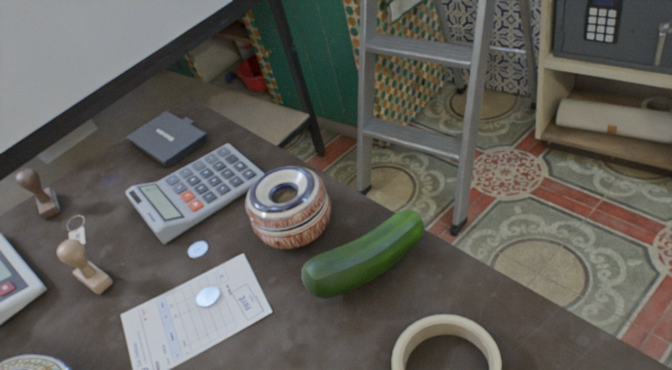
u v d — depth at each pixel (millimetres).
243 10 1741
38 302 670
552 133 1978
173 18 1542
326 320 565
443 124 2286
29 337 632
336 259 552
